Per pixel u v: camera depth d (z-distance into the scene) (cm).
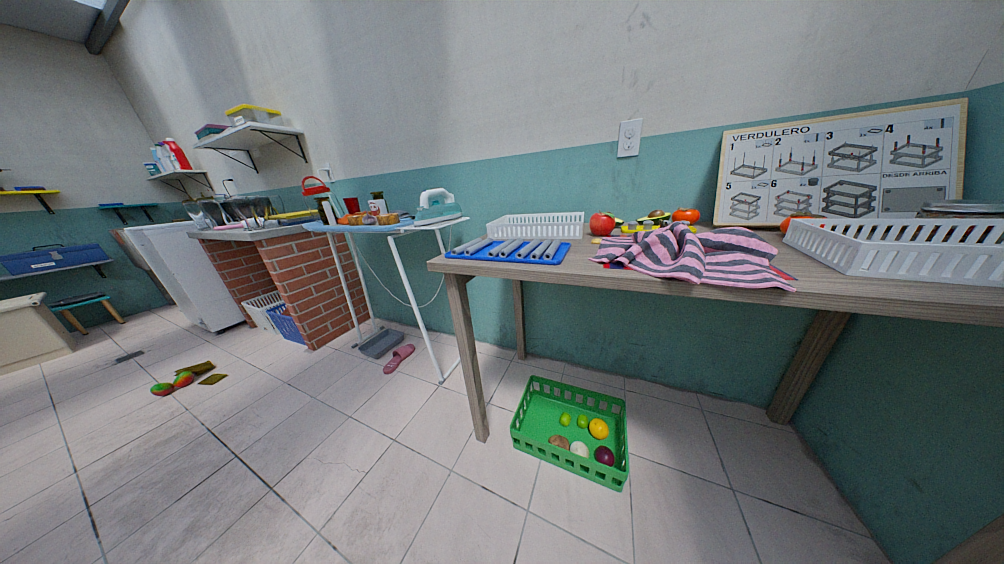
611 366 120.1
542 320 126.8
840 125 59.6
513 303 130.6
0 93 183.0
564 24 77.1
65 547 73.3
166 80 189.1
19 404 133.9
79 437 110.3
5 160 186.4
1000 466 44.3
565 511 71.8
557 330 125.3
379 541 68.9
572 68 80.6
